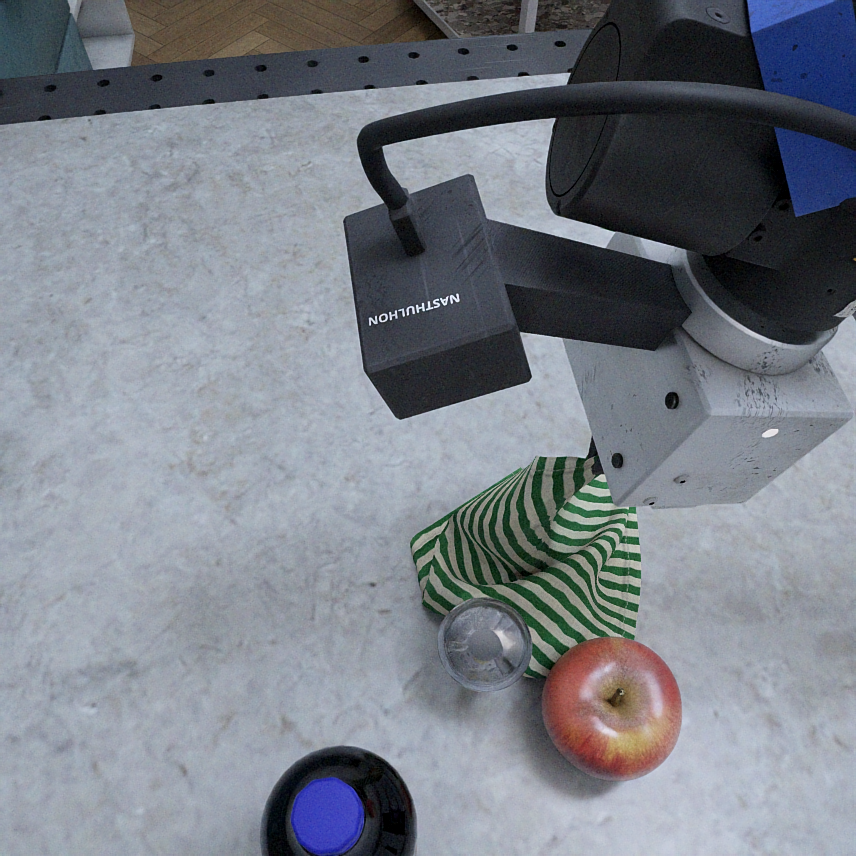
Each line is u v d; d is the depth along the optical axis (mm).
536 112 168
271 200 650
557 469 375
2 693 427
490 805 400
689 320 259
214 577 467
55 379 546
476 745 416
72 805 397
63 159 677
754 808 401
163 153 683
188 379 547
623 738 363
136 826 392
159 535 481
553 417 534
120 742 414
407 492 500
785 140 186
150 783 403
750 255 225
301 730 419
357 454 516
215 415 531
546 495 382
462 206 239
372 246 243
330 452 516
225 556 474
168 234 627
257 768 408
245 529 484
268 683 433
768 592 466
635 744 361
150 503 493
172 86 743
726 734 421
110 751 412
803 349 251
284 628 450
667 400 263
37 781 402
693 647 447
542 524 411
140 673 435
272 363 556
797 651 447
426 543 475
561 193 222
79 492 497
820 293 230
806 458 519
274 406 536
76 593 460
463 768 410
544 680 436
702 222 211
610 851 389
